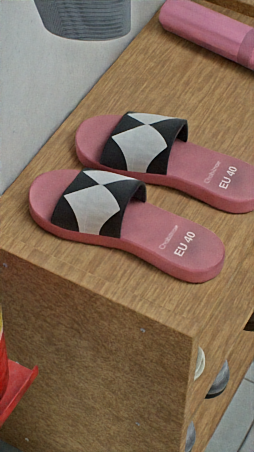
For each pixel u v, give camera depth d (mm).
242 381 1587
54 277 1099
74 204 1118
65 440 1390
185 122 1176
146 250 1113
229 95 1312
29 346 1246
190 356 1072
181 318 1058
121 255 1136
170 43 1376
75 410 1307
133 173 1194
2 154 1191
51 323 1176
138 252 1124
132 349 1123
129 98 1303
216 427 1479
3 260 1129
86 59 1307
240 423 1539
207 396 1490
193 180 1180
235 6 1419
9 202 1183
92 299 1091
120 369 1169
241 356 1547
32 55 1161
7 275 1149
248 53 1311
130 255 1136
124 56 1356
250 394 1572
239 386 1581
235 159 1202
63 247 1141
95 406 1270
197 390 1266
